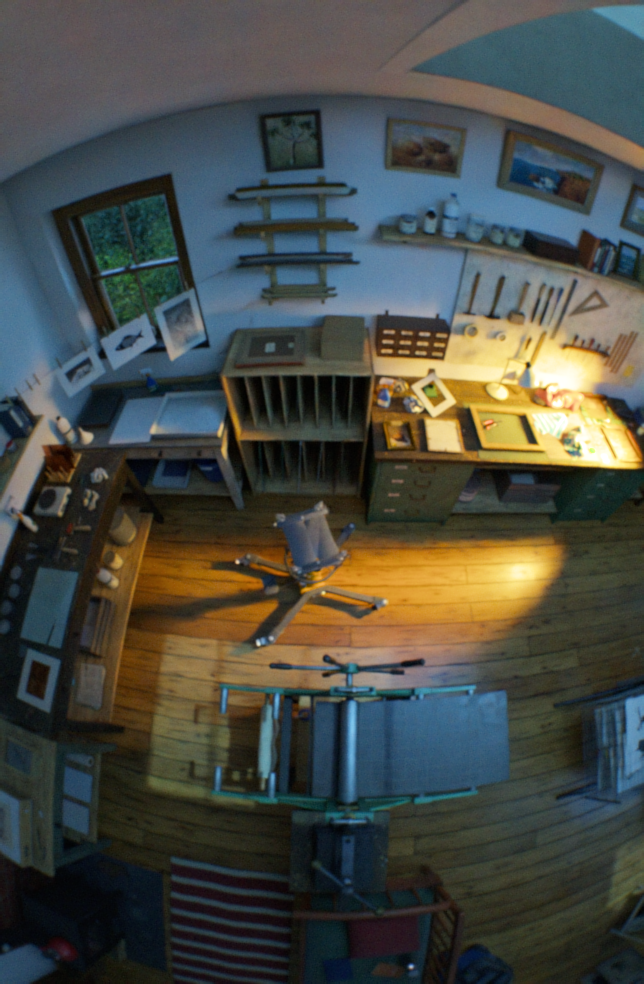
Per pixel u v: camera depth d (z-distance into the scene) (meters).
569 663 2.182
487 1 0.070
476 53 0.332
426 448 2.204
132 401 2.607
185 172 1.442
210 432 2.314
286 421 2.497
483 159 1.302
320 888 1.025
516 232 1.520
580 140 0.874
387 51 0.274
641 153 0.460
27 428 1.838
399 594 2.605
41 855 0.905
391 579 2.673
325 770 1.293
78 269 1.973
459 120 1.143
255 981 0.838
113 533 2.478
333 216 1.692
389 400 2.359
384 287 2.052
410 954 0.816
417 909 0.934
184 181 1.486
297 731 2.083
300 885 1.102
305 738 1.897
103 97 0.337
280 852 1.585
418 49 0.238
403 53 0.270
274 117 1.197
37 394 2.093
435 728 1.372
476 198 1.503
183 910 1.234
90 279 2.063
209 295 2.122
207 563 2.781
